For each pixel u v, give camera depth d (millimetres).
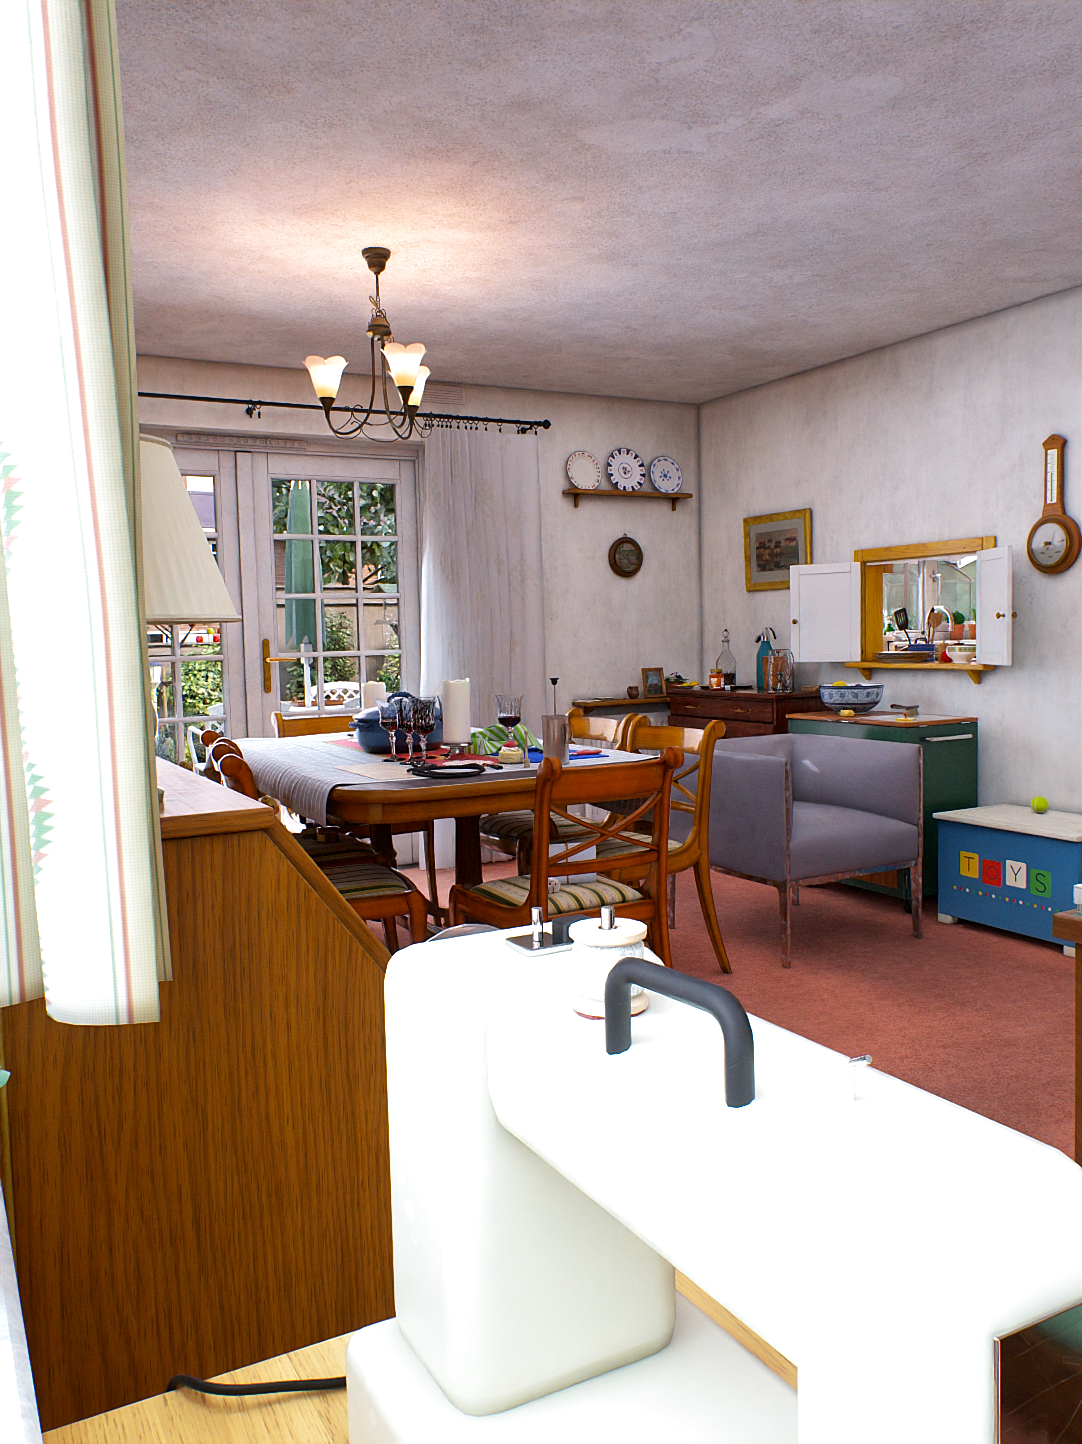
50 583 635
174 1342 948
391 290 4123
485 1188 515
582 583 6072
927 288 4263
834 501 5476
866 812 4257
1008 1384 285
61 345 628
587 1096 431
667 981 402
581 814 6145
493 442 5662
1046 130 2918
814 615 5430
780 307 4465
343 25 2334
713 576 6331
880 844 4145
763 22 2362
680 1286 756
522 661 5833
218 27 2331
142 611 711
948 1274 290
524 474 5772
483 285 4089
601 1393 539
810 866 3972
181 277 3922
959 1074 2990
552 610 5996
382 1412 543
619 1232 549
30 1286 893
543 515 5941
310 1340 1004
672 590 6347
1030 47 2495
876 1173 327
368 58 2468
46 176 621
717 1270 363
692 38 2418
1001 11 2345
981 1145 342
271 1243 982
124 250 696
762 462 5918
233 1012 956
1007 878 4220
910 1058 3107
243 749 4057
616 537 6157
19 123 615
